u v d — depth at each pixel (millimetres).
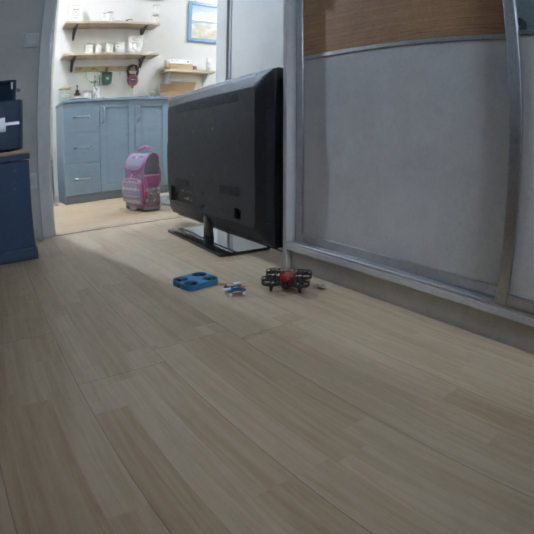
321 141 1316
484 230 937
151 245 1836
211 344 942
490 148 882
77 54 3100
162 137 3612
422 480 520
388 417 674
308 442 619
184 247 1798
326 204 1350
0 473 477
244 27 2251
